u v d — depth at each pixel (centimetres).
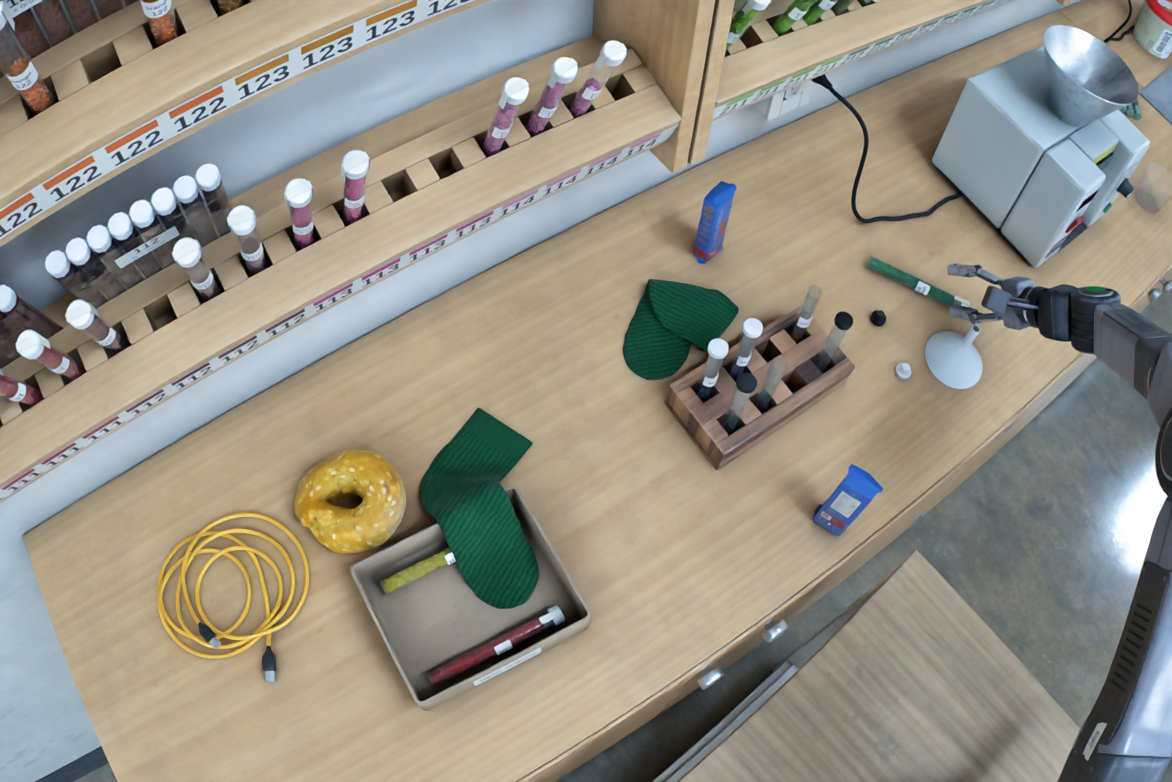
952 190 110.5
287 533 87.1
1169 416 54.3
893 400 95.2
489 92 74.5
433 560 84.6
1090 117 90.1
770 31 77.2
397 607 83.9
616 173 102.4
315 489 85.8
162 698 78.8
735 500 89.6
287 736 77.8
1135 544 179.0
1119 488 186.1
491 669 77.2
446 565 85.2
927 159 113.1
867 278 103.0
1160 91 126.2
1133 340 63.6
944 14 83.2
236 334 62.6
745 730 95.1
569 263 103.2
